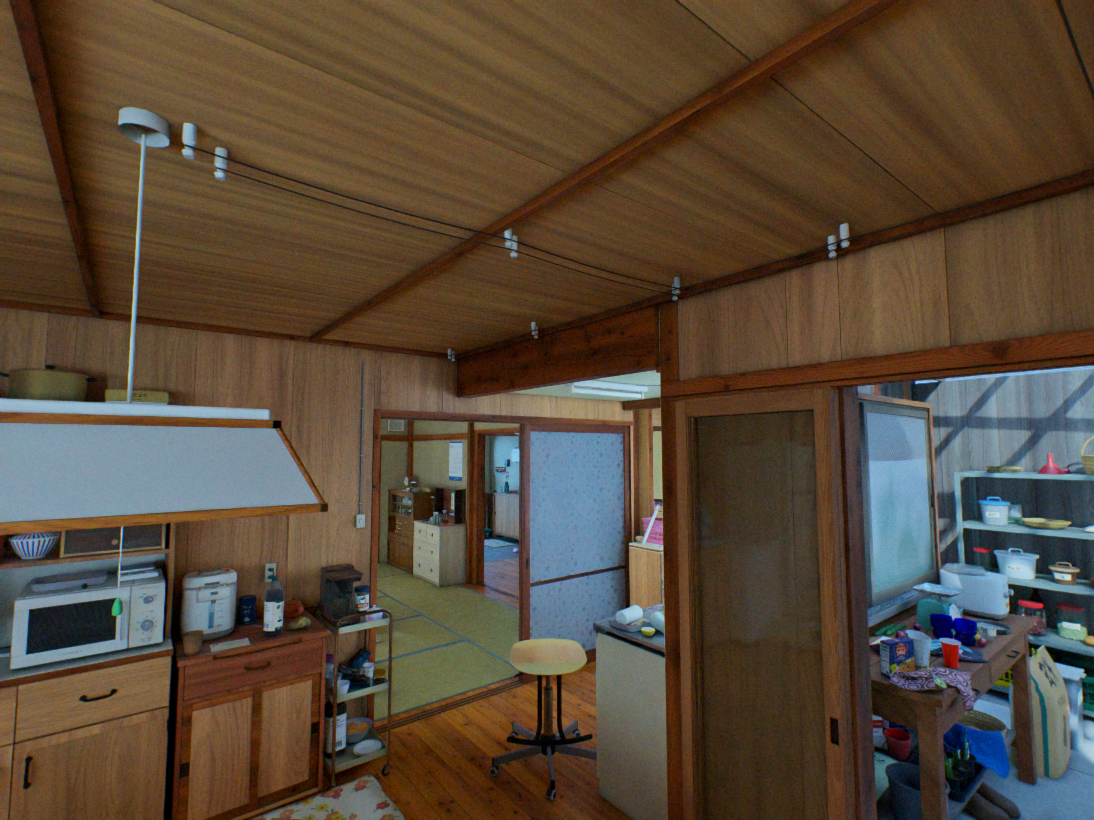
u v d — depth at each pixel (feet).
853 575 5.340
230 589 8.208
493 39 2.703
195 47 2.754
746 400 6.030
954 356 4.485
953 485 13.556
